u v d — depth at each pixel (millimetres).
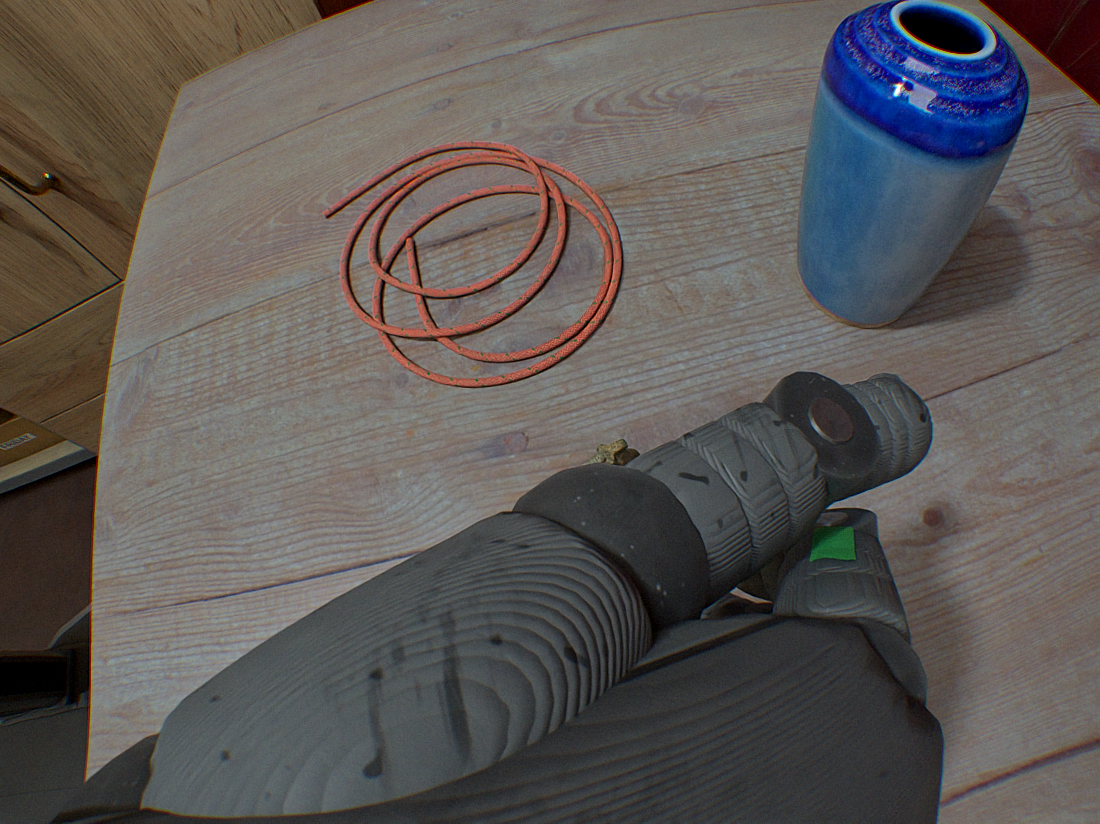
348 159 362
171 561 263
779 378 258
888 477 82
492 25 406
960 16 151
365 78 401
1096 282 252
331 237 333
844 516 89
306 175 363
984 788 173
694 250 292
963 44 168
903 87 149
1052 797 168
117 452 296
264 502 269
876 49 153
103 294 711
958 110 144
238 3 462
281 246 338
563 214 306
